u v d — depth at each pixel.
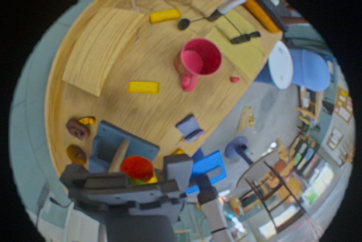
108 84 0.207
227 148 1.651
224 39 0.189
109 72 0.159
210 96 0.284
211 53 0.166
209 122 0.332
